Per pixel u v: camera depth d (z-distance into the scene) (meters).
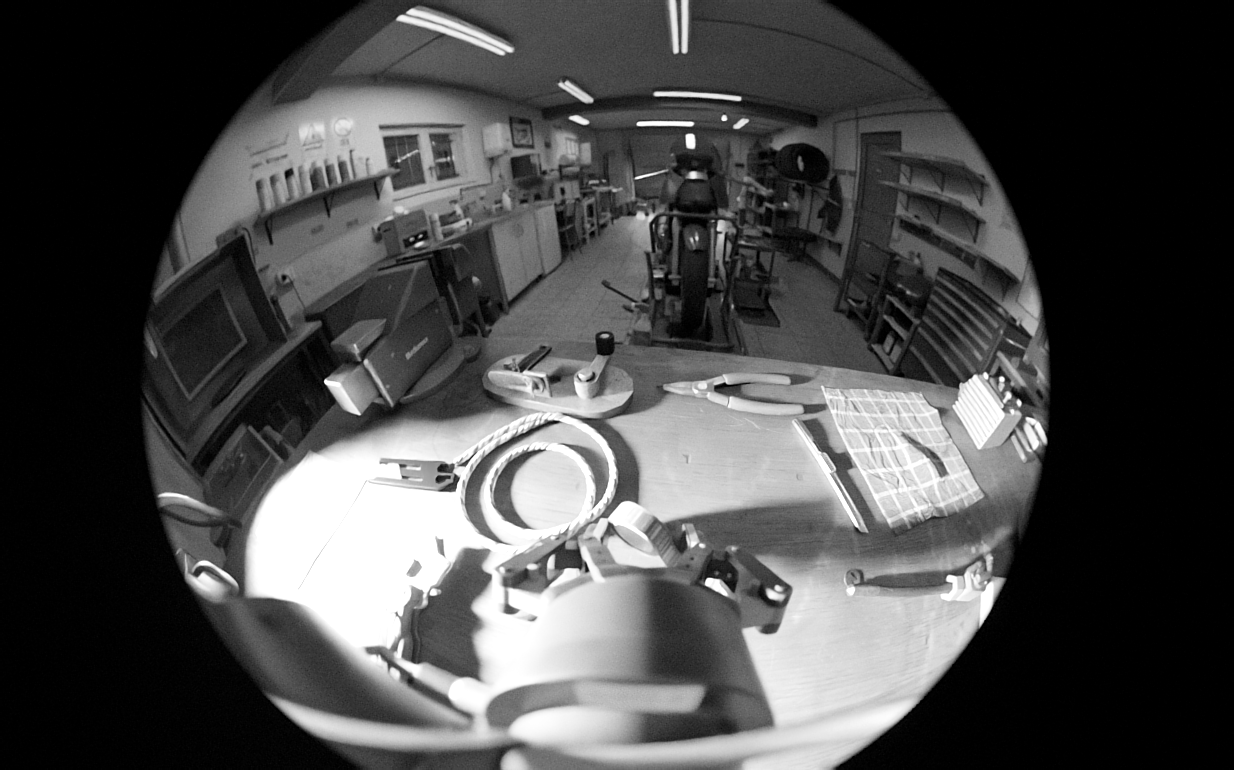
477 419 0.321
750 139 4.913
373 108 1.083
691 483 0.239
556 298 2.816
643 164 6.521
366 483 0.253
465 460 0.277
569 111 3.272
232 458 0.445
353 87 0.816
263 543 0.166
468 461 0.275
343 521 0.214
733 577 0.133
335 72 0.585
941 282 0.870
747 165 5.339
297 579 0.150
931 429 0.219
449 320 0.426
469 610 0.164
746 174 5.575
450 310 0.424
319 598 0.144
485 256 2.345
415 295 0.311
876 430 0.243
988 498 0.114
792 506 0.204
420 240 1.726
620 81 2.313
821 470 0.224
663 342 1.579
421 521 0.222
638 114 4.130
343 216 1.290
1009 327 0.382
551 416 0.299
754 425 0.279
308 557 0.172
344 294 1.083
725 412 0.298
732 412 0.297
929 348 1.054
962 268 0.833
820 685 0.086
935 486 0.164
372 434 0.312
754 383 0.328
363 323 0.301
